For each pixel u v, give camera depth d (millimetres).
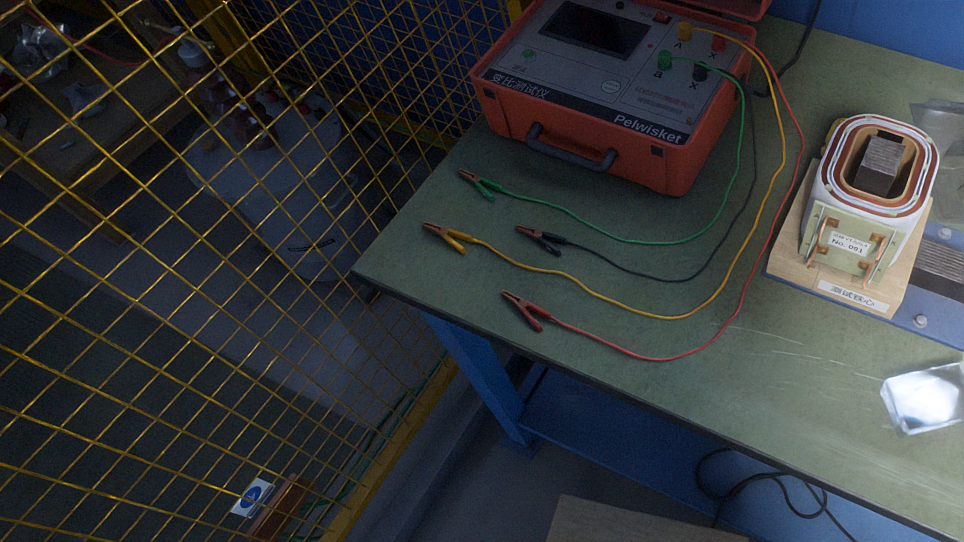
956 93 1027
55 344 1673
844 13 1092
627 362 784
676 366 781
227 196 1386
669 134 846
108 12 2155
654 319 814
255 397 1596
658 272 851
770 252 803
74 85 1805
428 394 1447
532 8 968
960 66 1077
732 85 915
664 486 1321
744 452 745
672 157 835
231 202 1448
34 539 1424
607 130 847
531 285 841
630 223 893
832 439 733
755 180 928
